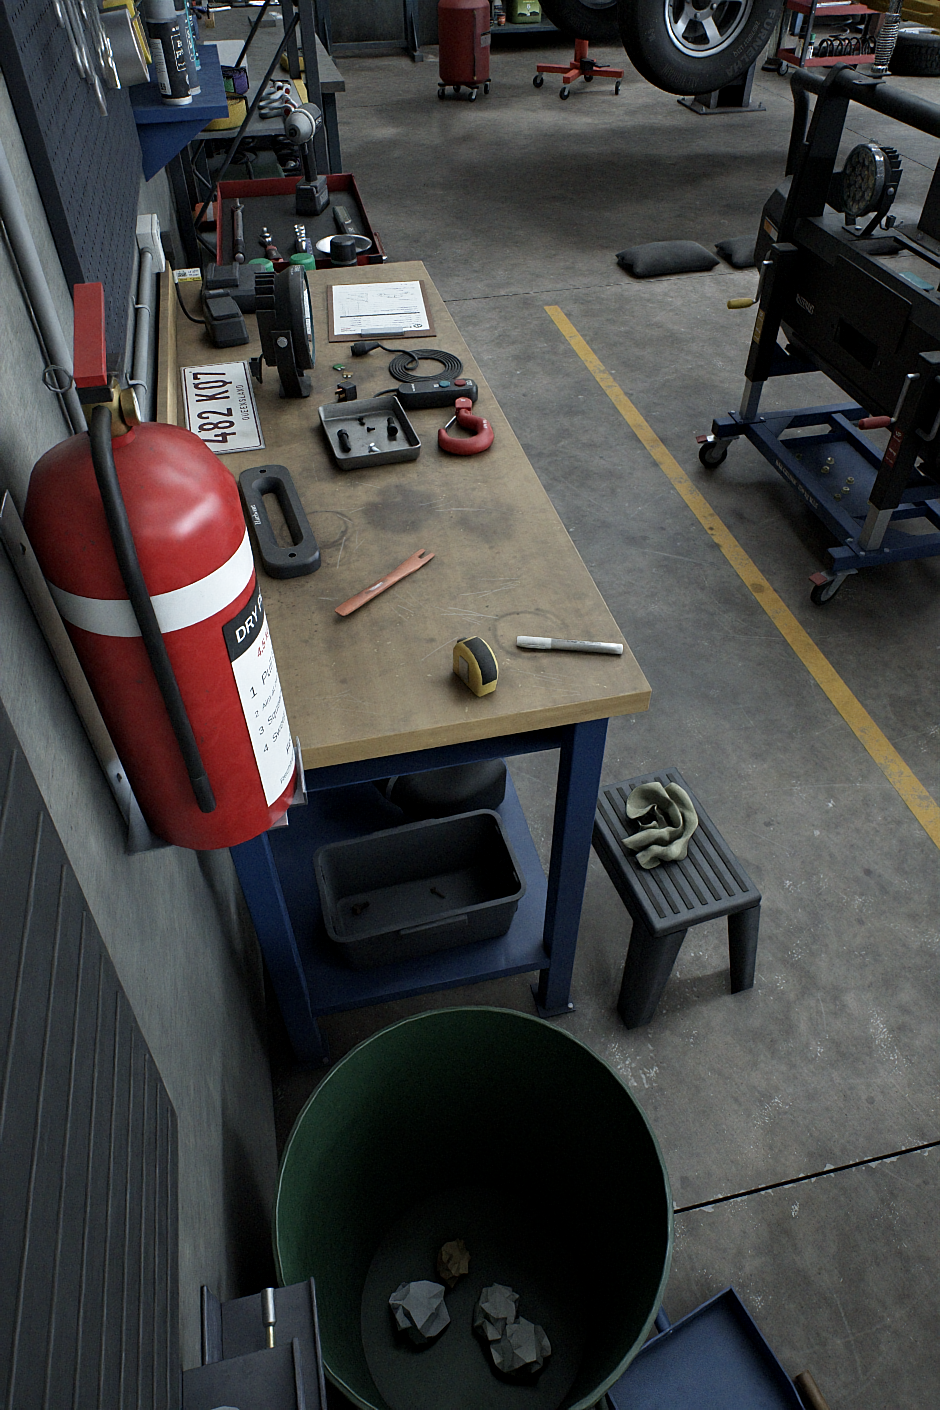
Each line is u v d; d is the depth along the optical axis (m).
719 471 3.281
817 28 9.418
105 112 1.160
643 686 1.192
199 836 0.873
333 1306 1.273
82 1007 0.326
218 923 1.410
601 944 1.935
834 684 2.492
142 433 0.676
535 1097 1.348
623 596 2.774
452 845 1.776
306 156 2.667
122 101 1.788
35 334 0.884
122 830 0.901
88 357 0.625
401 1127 1.391
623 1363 0.957
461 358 1.892
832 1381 1.399
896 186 2.541
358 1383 1.162
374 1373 1.407
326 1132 1.216
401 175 5.884
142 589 0.658
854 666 2.543
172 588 0.678
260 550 1.382
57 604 0.707
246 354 1.915
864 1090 1.712
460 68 7.109
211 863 1.440
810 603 2.742
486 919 1.651
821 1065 1.747
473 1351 1.425
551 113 6.998
